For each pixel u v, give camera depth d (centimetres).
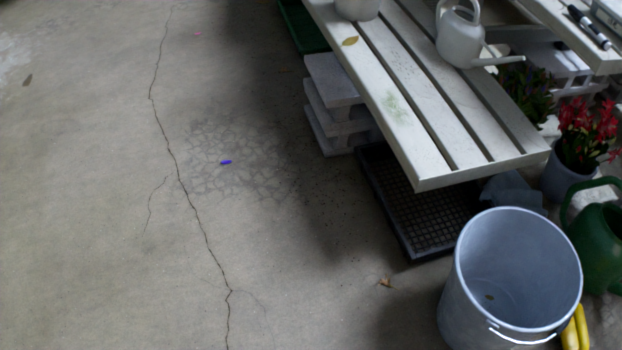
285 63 146.3
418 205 110.3
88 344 84.8
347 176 116.1
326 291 95.6
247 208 109.1
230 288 95.4
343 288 96.1
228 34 157.5
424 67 97.7
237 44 153.3
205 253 100.7
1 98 136.2
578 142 95.8
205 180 114.2
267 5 171.6
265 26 161.2
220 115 129.7
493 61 87.7
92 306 90.6
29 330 85.2
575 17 72.3
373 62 97.0
